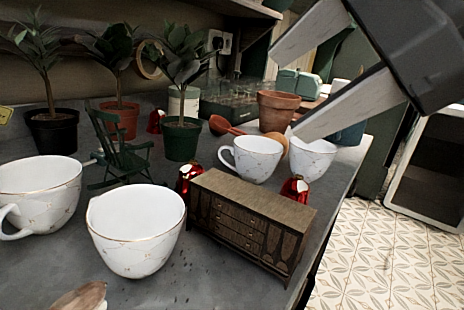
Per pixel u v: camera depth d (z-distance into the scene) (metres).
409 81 0.113
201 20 0.904
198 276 0.267
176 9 0.800
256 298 0.251
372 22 0.124
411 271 1.465
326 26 0.186
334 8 0.175
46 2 0.527
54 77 0.583
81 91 0.643
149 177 0.380
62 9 0.553
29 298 0.227
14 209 0.246
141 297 0.239
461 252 1.670
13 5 0.487
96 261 0.271
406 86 0.115
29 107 0.533
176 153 0.502
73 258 0.271
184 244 0.307
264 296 0.254
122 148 0.324
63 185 0.265
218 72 1.084
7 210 0.237
